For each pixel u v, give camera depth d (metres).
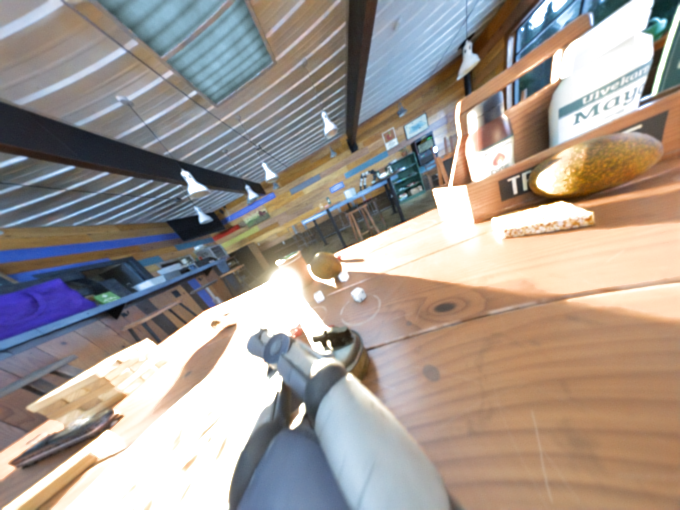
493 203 0.328
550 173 0.264
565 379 0.113
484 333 0.148
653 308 0.133
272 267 6.184
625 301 0.140
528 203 0.320
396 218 4.167
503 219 0.280
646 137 0.236
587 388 0.109
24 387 1.424
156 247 5.251
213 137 3.234
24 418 1.626
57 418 0.355
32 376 1.337
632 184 0.264
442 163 2.660
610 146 0.238
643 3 0.264
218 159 3.877
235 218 6.832
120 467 0.205
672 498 0.086
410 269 0.292
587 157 0.244
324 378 0.069
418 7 3.043
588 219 0.217
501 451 0.099
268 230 6.927
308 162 6.062
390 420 0.058
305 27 2.347
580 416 0.102
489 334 0.146
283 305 0.406
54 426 0.408
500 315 0.157
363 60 2.577
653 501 0.085
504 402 0.112
